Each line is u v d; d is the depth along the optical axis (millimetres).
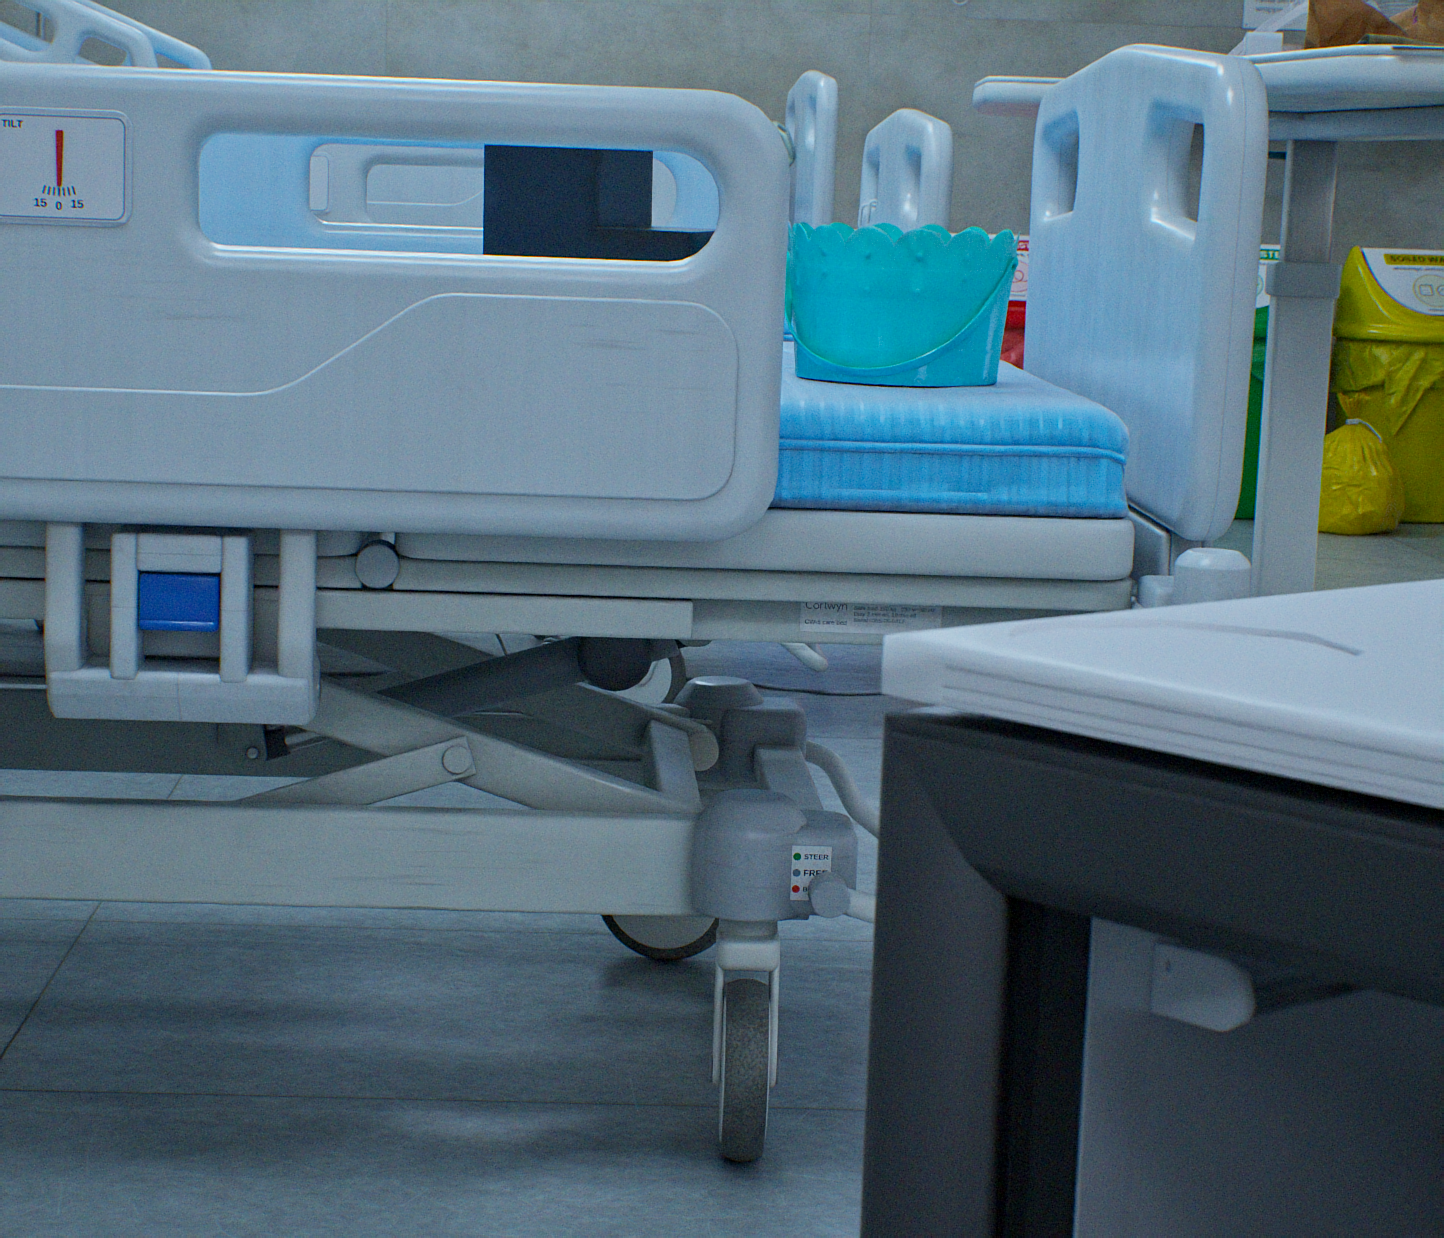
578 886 2564
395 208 6002
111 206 2244
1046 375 3085
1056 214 3175
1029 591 2411
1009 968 906
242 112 2239
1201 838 831
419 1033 2876
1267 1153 998
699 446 2288
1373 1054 1030
